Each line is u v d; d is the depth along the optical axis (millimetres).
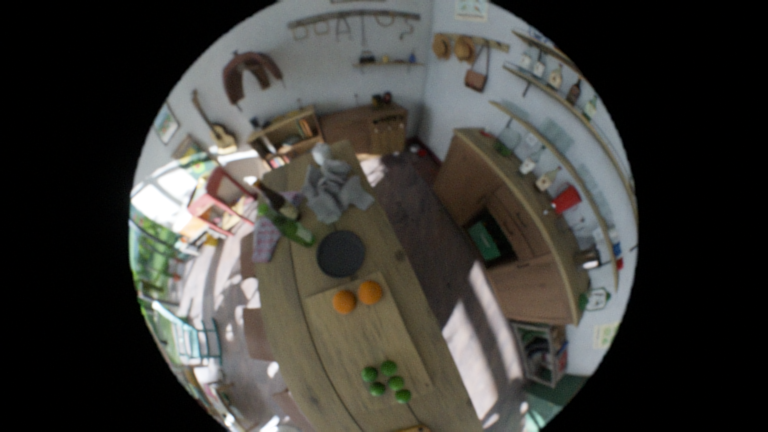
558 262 484
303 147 1570
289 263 424
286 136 1325
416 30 597
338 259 422
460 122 1222
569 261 458
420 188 1786
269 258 420
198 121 474
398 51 848
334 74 937
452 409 210
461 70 782
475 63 612
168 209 728
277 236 456
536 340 810
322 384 265
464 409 202
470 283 1284
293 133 1339
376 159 2042
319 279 403
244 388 652
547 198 650
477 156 874
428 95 1387
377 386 251
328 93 1110
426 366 292
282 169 625
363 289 351
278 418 530
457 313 1172
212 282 1254
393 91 1326
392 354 304
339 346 313
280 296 377
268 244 438
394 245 444
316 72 846
